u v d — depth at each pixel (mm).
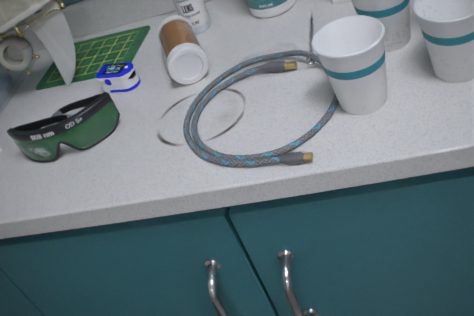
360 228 655
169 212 651
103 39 992
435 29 574
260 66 743
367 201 625
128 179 680
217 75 785
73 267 767
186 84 793
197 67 777
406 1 659
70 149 770
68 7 1007
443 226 640
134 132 748
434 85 626
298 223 659
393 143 581
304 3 857
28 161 784
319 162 597
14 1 804
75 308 839
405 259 685
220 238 691
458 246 661
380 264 695
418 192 609
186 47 757
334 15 804
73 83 912
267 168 616
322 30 621
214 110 726
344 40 636
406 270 699
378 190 615
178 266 737
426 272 698
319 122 631
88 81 899
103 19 1009
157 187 651
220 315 723
